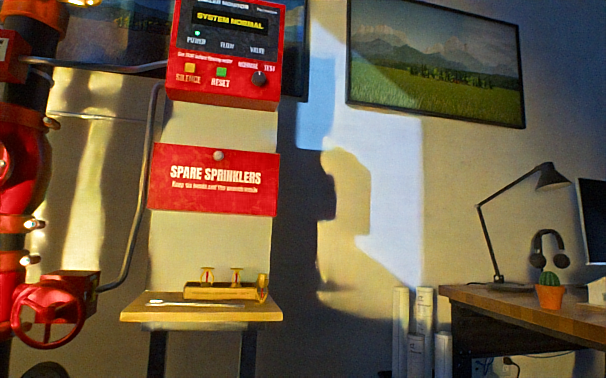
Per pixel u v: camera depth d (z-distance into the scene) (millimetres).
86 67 742
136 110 1296
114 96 1283
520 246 1633
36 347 622
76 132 1234
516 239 1632
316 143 1452
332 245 1408
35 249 1152
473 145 1646
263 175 809
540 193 1706
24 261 691
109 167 1246
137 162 1272
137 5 1331
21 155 693
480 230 1589
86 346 1149
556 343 1471
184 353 1220
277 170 819
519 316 1048
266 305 732
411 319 1447
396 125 1557
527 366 1553
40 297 676
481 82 1686
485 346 1375
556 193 1732
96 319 1168
